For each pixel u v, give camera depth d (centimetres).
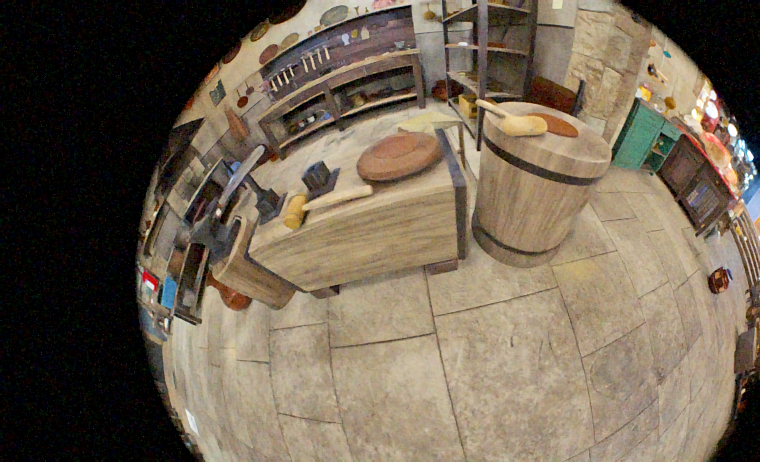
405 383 76.1
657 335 74.9
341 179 54.2
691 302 78.8
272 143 142.2
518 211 65.5
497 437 64.7
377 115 191.3
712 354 54.5
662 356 68.9
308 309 90.2
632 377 68.1
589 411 64.9
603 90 42.6
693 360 60.4
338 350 81.7
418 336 84.9
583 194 52.3
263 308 90.4
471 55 132.4
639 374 67.9
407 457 60.9
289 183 58.6
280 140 179.4
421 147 49.0
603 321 82.5
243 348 77.9
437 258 83.2
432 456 61.5
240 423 51.3
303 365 77.5
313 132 199.7
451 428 67.5
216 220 40.7
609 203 115.1
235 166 139.6
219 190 127.6
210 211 31.1
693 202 106.3
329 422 66.3
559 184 48.9
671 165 109.7
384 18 70.5
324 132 190.8
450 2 60.3
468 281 94.1
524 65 71.1
